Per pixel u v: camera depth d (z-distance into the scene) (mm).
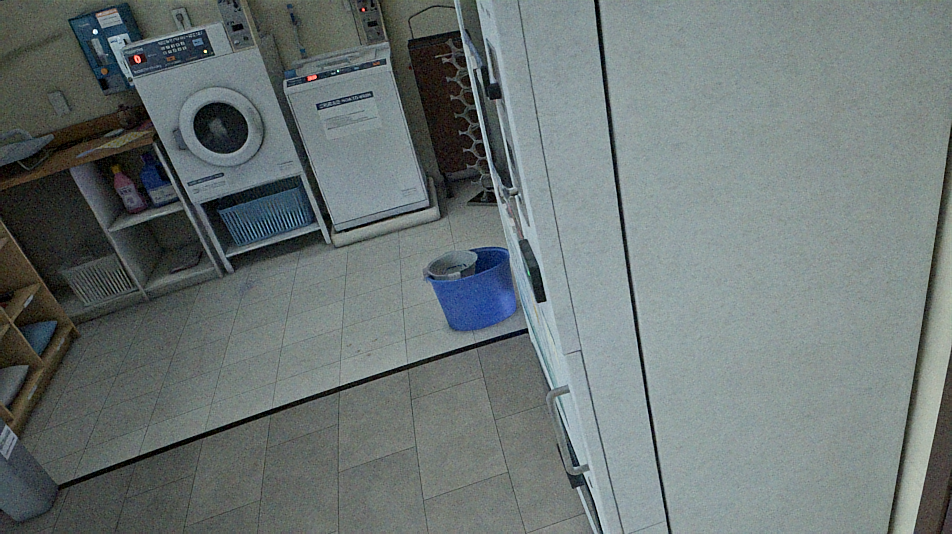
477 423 2389
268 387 2537
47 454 2233
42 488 1997
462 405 2458
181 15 2663
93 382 2579
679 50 788
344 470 2208
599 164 846
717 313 1105
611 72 770
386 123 3154
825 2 823
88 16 2361
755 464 1393
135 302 3072
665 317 1063
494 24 677
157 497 2088
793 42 846
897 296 1263
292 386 2540
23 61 2407
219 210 3073
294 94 2826
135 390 2531
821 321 1220
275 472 2193
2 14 2236
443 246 3383
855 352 1312
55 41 2438
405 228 3560
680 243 986
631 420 1169
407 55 3419
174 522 2011
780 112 912
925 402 1474
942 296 1288
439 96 3518
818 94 917
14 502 1918
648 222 939
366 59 2961
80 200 2932
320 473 2195
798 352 1245
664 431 1221
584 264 936
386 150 3246
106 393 2518
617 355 1067
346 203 3316
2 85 2412
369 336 2788
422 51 3304
